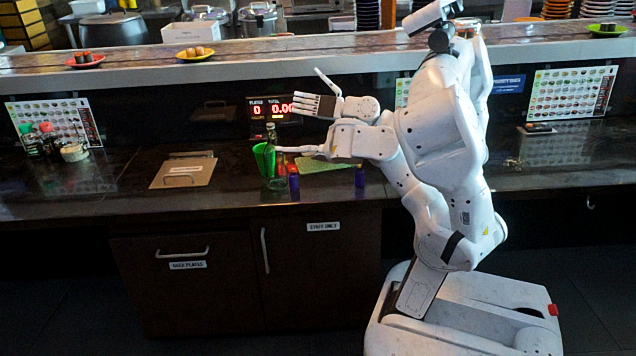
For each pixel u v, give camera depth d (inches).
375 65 65.74
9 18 192.82
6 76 65.17
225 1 162.60
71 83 65.75
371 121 55.11
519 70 67.59
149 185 60.19
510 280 59.38
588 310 72.60
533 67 67.42
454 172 31.60
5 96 67.27
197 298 63.41
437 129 31.61
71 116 68.83
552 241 85.46
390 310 55.74
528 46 64.94
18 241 81.63
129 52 74.75
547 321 53.34
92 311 78.33
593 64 67.45
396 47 68.18
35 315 78.16
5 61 73.40
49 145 67.64
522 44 65.31
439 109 31.30
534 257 84.41
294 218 56.64
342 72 66.14
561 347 51.34
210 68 65.23
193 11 134.40
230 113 69.81
